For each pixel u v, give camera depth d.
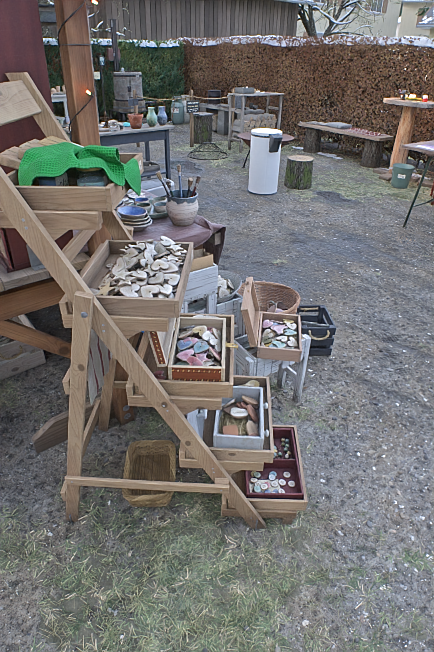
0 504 1.533
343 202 4.763
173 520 1.507
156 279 1.081
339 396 2.076
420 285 3.094
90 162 0.874
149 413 1.953
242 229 3.958
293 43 7.108
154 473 1.662
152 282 1.077
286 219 4.223
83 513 1.518
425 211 4.592
